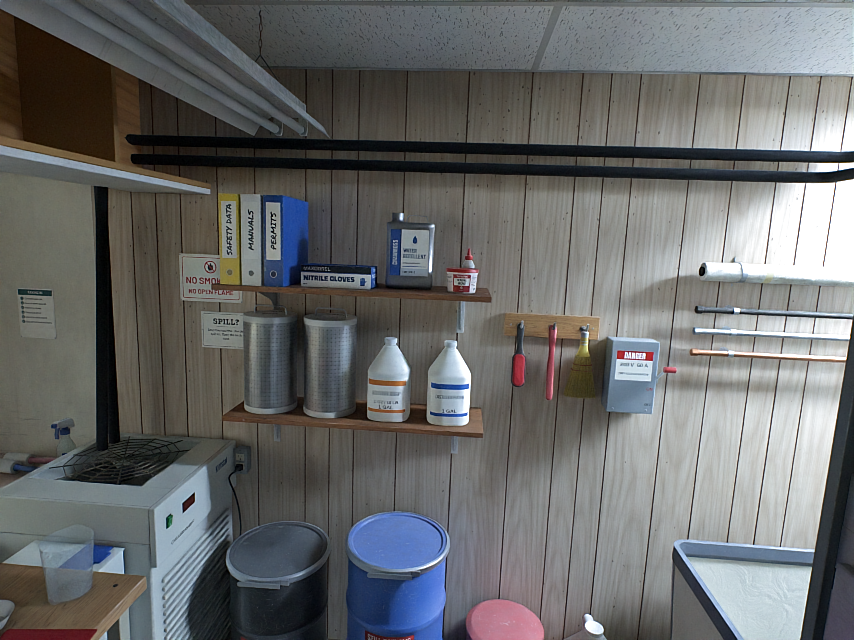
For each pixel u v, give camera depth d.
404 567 1.715
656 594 2.098
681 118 1.826
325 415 1.847
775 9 1.308
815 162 1.765
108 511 1.586
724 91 1.802
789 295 1.887
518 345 1.930
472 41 1.592
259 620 1.807
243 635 1.831
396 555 1.788
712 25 1.411
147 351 2.120
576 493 2.062
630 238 1.901
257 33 1.594
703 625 1.711
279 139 1.885
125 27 0.999
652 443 2.007
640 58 1.675
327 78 1.903
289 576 1.794
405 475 2.109
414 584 1.726
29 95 1.450
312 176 1.960
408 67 1.856
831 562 1.213
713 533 2.041
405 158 1.923
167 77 1.206
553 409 2.019
